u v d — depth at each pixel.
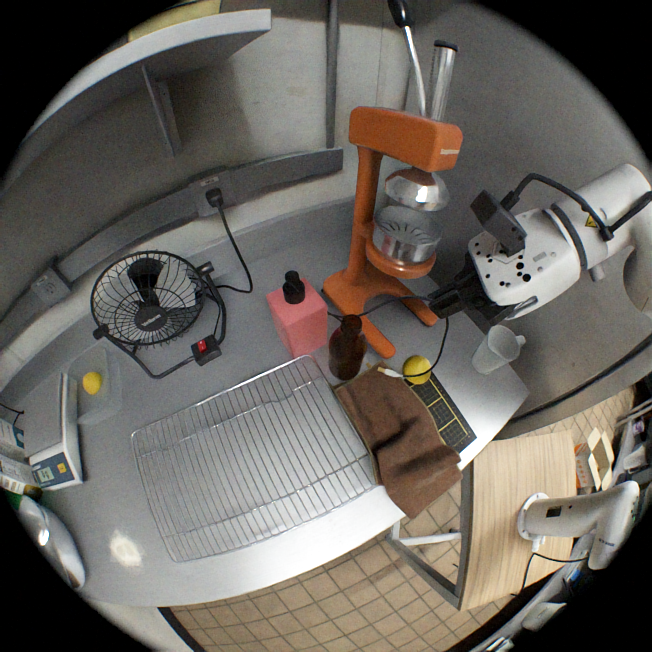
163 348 0.474
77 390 0.396
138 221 0.355
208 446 0.372
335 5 0.154
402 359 0.473
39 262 0.251
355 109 0.245
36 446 0.232
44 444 0.243
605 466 0.760
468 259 0.256
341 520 0.316
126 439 0.358
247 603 0.681
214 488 0.333
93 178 0.245
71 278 0.321
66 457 0.264
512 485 0.398
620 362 0.246
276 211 0.561
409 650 0.464
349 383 0.435
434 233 0.356
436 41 0.108
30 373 0.339
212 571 0.248
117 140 0.227
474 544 0.335
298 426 0.401
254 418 0.405
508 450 0.445
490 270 0.199
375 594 0.742
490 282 0.195
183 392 0.423
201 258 0.518
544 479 0.390
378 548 0.895
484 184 0.395
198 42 0.079
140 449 0.352
